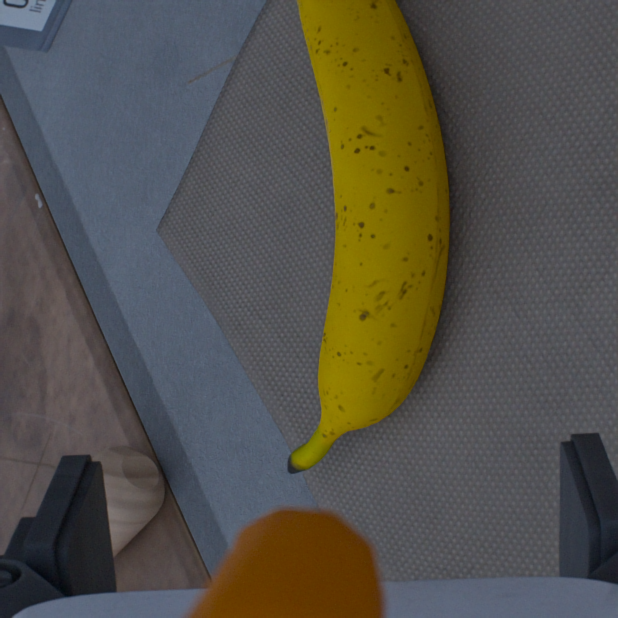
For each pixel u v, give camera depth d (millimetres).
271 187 524
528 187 426
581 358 407
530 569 418
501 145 435
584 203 408
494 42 440
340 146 440
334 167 443
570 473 261
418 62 450
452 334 448
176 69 580
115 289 608
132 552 588
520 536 422
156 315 582
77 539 253
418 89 441
